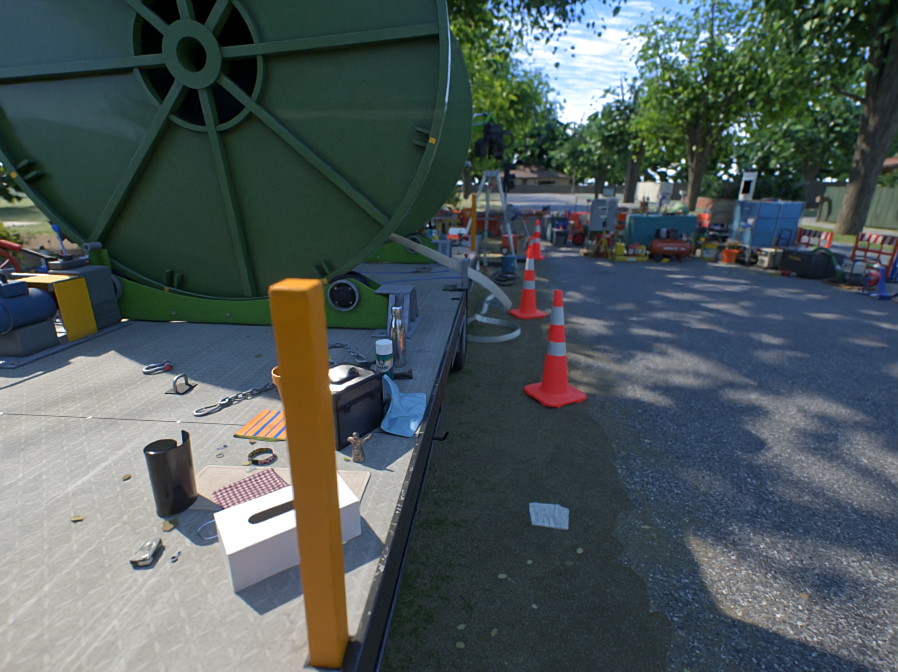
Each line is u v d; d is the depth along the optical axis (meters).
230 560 0.871
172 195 2.433
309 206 2.382
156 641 0.805
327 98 2.216
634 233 11.149
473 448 3.182
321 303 0.608
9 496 1.168
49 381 1.814
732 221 10.991
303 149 2.246
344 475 1.239
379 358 1.704
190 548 1.001
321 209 2.381
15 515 1.103
